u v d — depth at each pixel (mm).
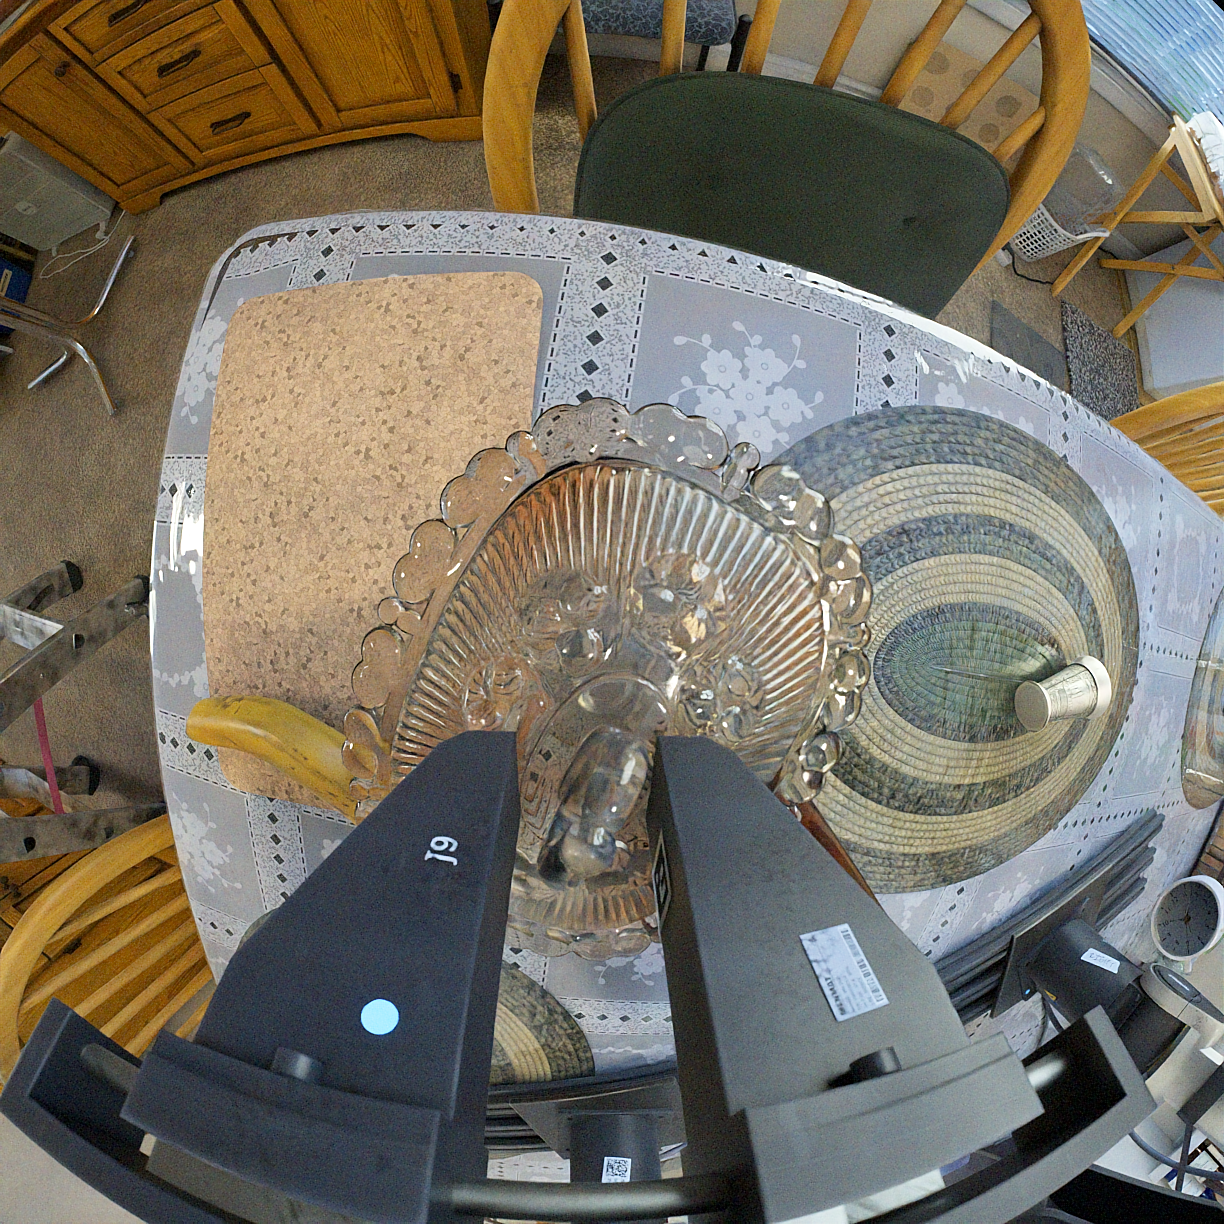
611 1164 208
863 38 573
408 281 204
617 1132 236
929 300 347
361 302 204
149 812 912
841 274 331
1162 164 364
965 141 181
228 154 677
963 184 210
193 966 936
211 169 717
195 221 806
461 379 213
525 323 210
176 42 285
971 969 263
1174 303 721
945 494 230
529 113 206
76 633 680
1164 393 896
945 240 270
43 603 789
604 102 825
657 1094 254
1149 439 319
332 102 618
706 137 217
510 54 159
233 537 218
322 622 226
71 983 487
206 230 816
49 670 606
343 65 513
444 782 82
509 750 92
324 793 203
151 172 622
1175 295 705
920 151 195
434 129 775
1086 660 225
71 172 496
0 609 640
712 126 208
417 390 213
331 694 231
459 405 215
